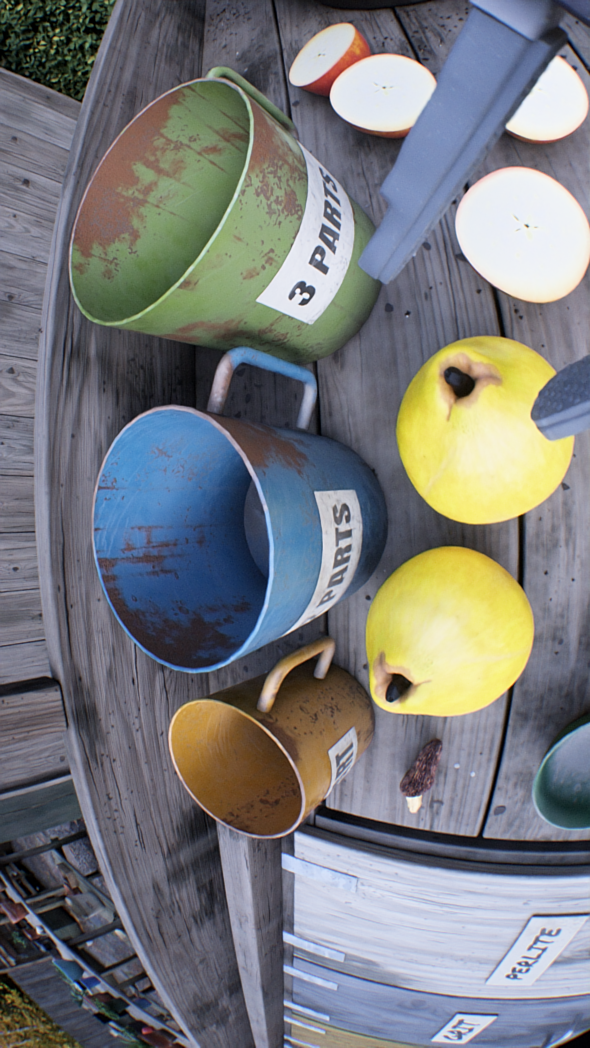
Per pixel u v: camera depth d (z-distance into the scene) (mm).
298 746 195
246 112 223
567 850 144
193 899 268
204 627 248
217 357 378
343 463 254
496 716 209
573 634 191
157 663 314
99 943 2199
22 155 1037
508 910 136
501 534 229
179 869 271
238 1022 203
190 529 301
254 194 178
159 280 312
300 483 201
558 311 217
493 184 203
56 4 975
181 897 259
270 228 193
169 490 286
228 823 206
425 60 270
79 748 244
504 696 210
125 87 349
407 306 279
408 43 282
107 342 321
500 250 204
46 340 286
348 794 259
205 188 306
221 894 296
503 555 227
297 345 279
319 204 214
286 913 262
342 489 232
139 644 215
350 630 281
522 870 152
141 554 267
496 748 204
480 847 187
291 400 329
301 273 223
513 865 161
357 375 298
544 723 189
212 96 215
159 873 254
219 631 245
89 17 1058
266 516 172
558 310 217
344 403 302
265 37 388
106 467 246
